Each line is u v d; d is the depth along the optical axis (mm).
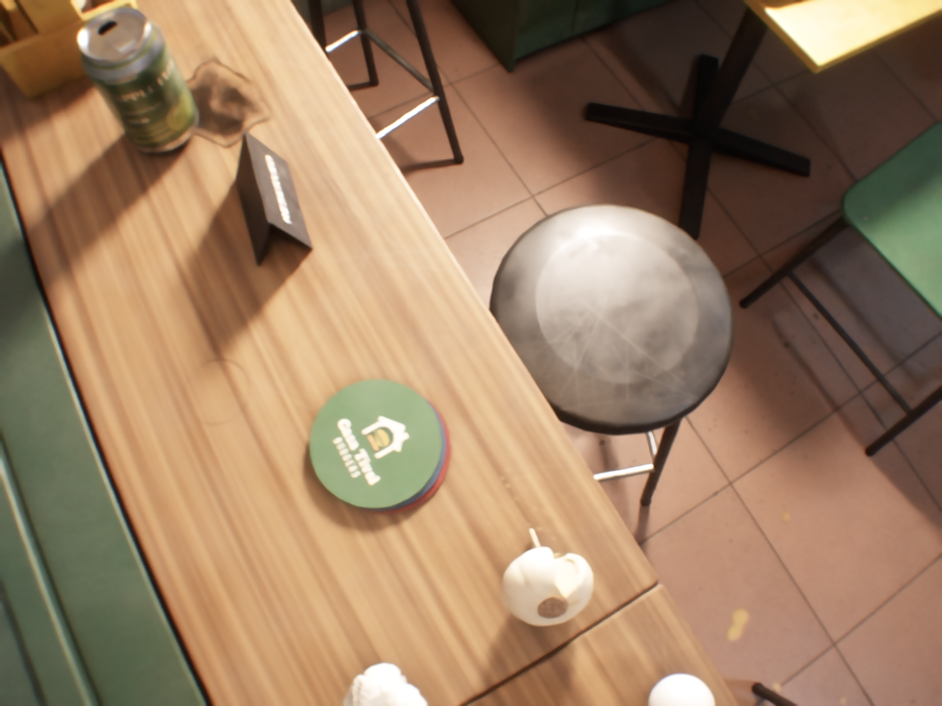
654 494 1461
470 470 507
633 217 913
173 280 548
